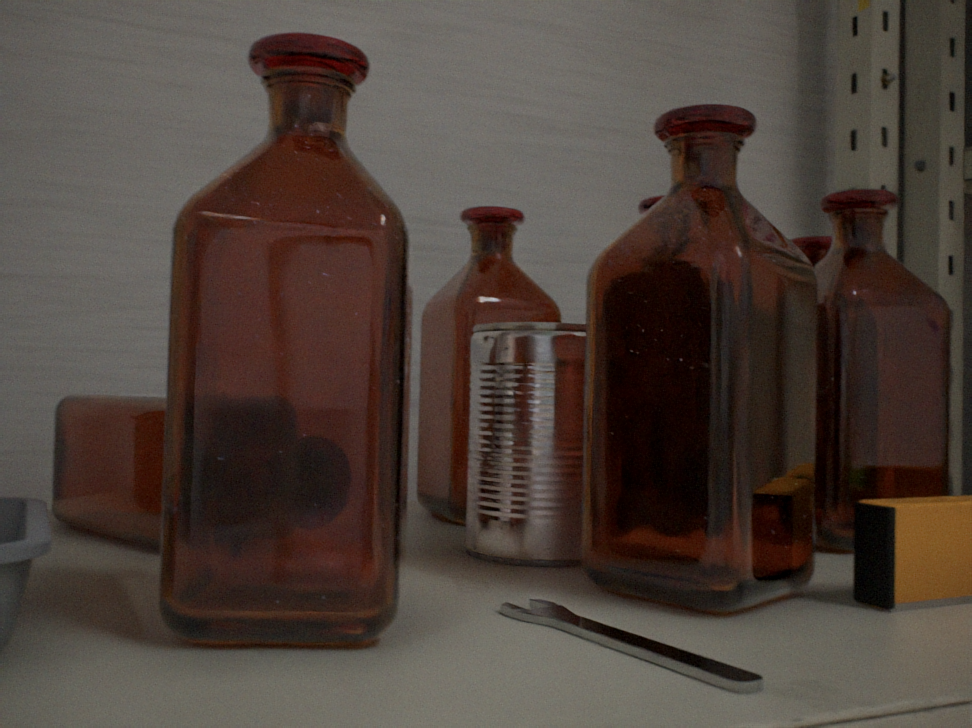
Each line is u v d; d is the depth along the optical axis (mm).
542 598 349
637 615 326
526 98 734
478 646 281
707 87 802
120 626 295
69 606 319
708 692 243
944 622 326
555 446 413
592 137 756
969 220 921
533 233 734
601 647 283
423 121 700
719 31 808
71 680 240
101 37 613
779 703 235
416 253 695
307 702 228
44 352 596
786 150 834
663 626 311
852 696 242
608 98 763
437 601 340
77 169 606
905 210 863
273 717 217
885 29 800
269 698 230
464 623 309
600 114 760
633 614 327
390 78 690
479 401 432
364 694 235
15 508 333
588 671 258
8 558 238
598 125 759
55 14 603
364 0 684
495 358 424
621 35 769
